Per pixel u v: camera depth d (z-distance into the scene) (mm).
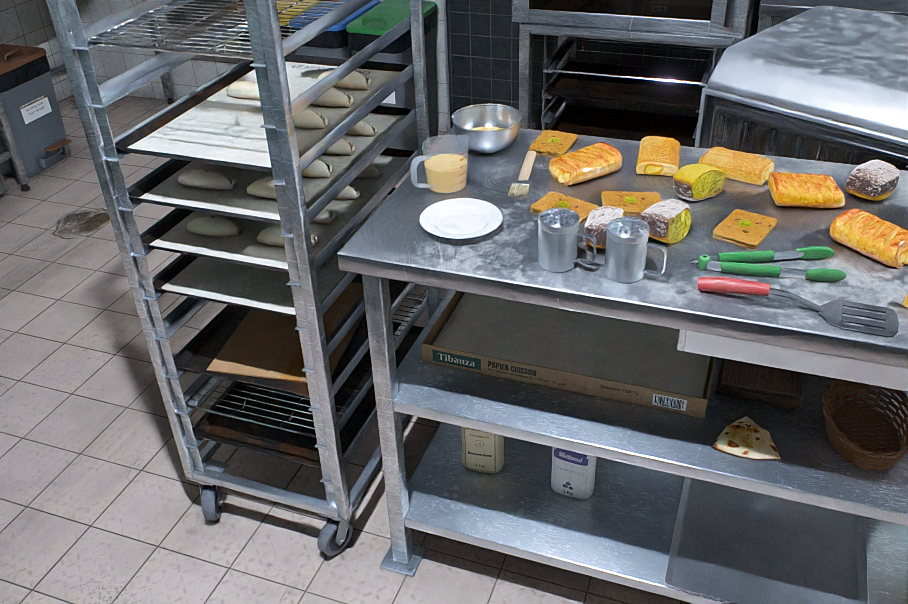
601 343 1909
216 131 1781
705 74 3171
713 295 1438
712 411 1749
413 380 1864
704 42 2897
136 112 4698
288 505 2285
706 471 1616
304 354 1808
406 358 1929
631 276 1468
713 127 2321
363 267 1594
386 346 1727
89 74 1599
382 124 2067
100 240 3520
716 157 1801
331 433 1900
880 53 2187
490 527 1981
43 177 4044
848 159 2101
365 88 1946
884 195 1671
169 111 1847
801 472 1601
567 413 1759
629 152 1919
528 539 1948
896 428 1677
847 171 1803
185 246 1832
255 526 2229
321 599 2036
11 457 2475
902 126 1965
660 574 1857
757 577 1829
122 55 4778
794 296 1390
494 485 2089
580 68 3562
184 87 4747
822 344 1350
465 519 2003
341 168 1870
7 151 3809
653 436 1694
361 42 3656
